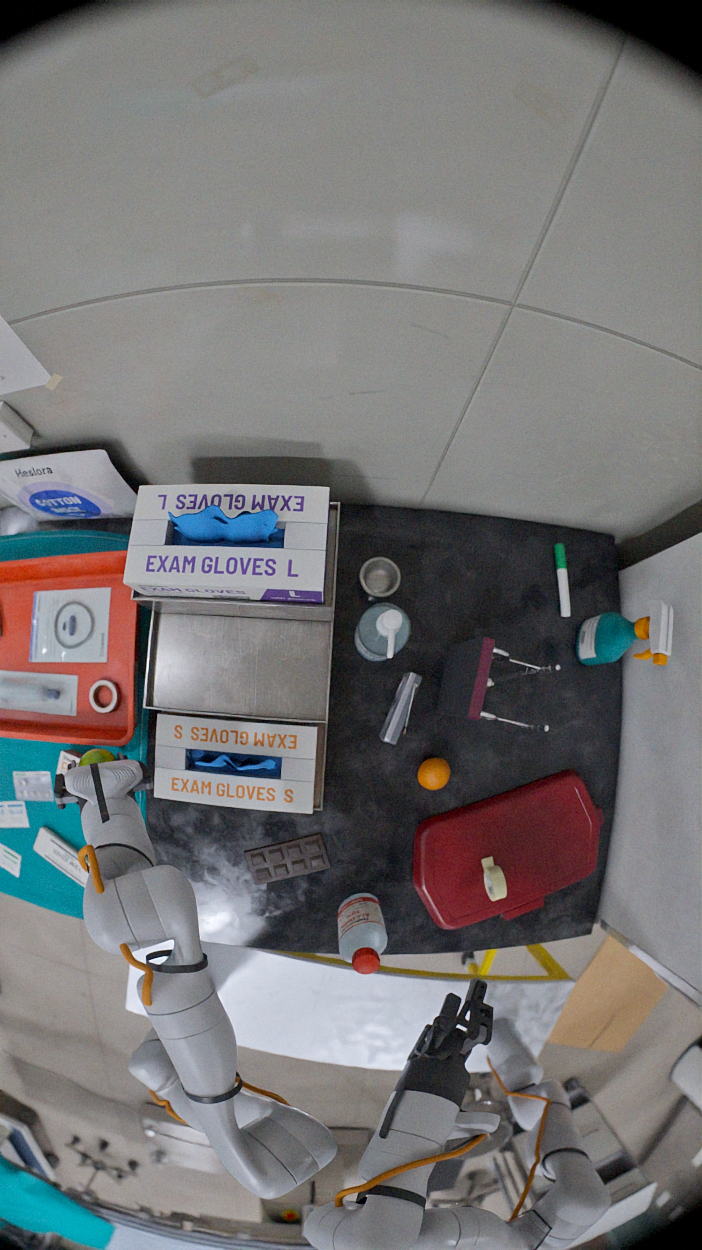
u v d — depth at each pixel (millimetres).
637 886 568
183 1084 264
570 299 273
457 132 147
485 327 332
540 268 250
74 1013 1369
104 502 641
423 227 234
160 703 626
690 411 363
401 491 701
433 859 655
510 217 208
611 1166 677
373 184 200
